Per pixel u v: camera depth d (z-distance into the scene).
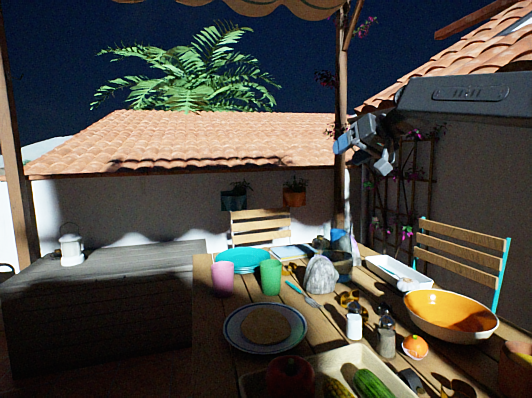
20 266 1.789
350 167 2.430
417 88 0.471
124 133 5.268
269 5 1.805
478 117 0.386
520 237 1.316
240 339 0.642
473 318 0.675
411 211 1.933
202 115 7.937
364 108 2.255
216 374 0.555
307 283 0.867
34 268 1.623
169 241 2.132
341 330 0.685
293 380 0.424
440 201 1.734
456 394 0.498
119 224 2.025
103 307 1.545
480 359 0.580
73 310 1.508
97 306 1.537
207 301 0.835
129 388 1.414
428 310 0.727
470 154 1.531
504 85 0.363
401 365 0.568
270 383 0.434
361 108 2.351
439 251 1.762
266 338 0.634
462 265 1.199
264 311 0.724
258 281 0.961
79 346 1.538
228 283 0.847
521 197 1.303
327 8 1.868
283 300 0.832
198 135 5.483
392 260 1.038
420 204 1.890
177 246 1.967
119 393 1.385
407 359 0.585
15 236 1.761
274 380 0.431
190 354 1.648
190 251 1.857
